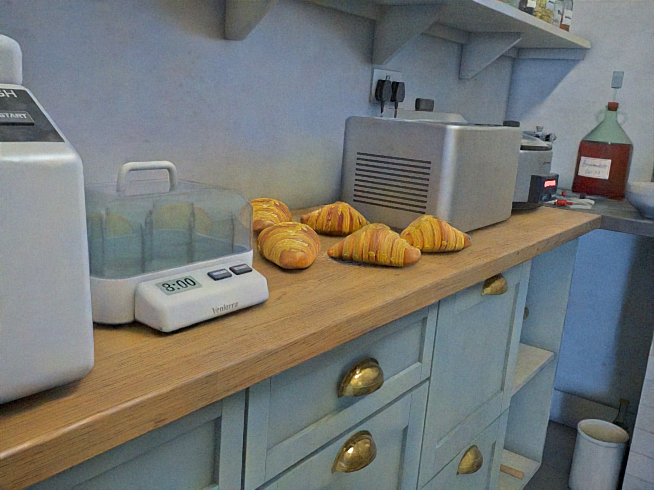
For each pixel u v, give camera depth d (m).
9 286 0.462
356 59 1.568
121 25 1.028
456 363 1.184
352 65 1.559
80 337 0.511
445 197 1.210
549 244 1.389
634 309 2.243
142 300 0.661
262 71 1.310
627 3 2.125
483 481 1.464
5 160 0.452
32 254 0.473
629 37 2.135
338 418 0.854
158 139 1.131
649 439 1.798
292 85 1.394
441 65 1.928
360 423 0.915
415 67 1.805
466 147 1.211
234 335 0.678
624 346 2.280
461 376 1.218
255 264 0.969
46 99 0.951
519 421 1.954
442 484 1.226
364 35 1.575
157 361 0.599
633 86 2.148
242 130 1.296
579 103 2.260
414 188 1.241
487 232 1.368
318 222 1.206
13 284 0.464
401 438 1.050
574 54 2.225
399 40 1.563
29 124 0.491
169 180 0.787
